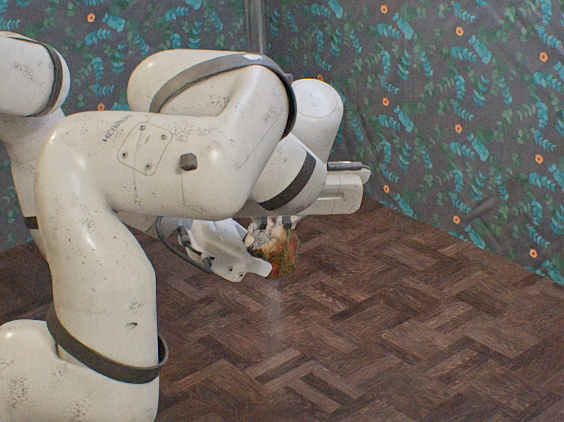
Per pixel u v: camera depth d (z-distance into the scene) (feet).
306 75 7.197
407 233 6.693
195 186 3.010
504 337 5.682
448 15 6.086
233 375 5.516
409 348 5.646
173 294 6.209
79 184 3.054
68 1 6.455
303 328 5.855
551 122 5.780
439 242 6.579
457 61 6.152
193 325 5.926
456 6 6.017
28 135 4.526
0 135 4.570
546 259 6.126
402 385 5.375
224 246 4.780
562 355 5.510
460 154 6.378
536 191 6.022
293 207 4.141
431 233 6.679
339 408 5.242
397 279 6.239
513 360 5.501
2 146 6.492
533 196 6.051
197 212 3.068
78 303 3.019
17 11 6.261
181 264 6.495
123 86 6.906
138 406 3.137
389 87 6.644
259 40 7.380
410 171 6.749
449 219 6.625
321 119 4.289
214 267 4.780
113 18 6.694
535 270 6.218
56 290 3.069
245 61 3.323
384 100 6.716
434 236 6.645
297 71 7.252
